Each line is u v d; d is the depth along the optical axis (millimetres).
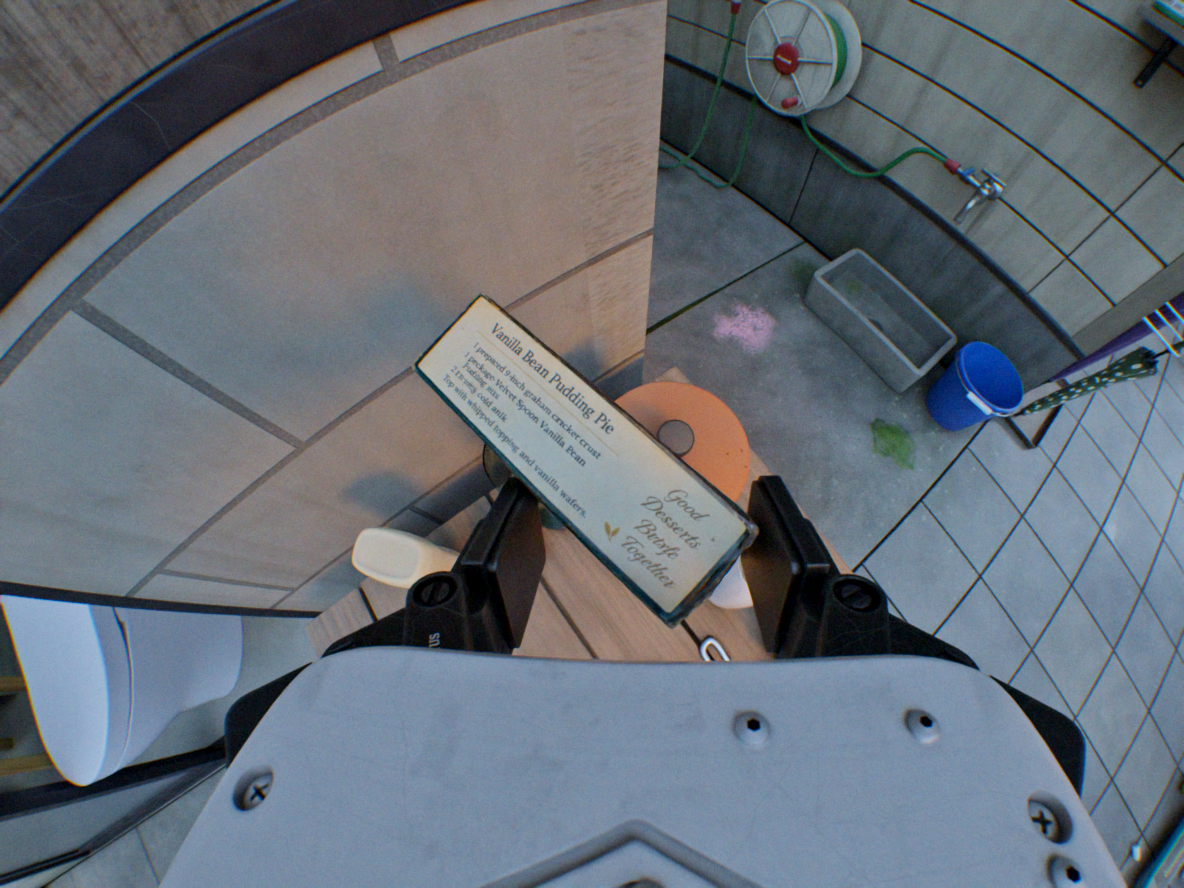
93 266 121
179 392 199
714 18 1034
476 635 82
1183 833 567
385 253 231
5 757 831
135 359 165
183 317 172
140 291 145
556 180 262
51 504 171
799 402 1182
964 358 1049
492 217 258
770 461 1126
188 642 799
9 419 126
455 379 116
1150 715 769
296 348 239
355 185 185
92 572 227
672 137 1605
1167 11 228
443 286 281
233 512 304
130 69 82
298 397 270
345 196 187
